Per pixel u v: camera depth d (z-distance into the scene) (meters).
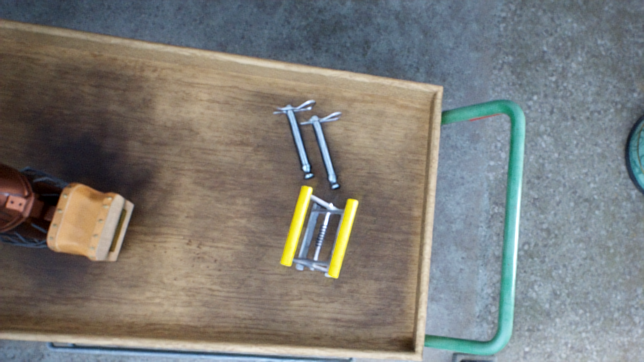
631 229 1.810
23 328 0.731
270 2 1.613
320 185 0.827
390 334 0.836
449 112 0.878
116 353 0.929
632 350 1.786
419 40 1.699
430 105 0.868
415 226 0.853
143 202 0.775
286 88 0.825
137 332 0.765
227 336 0.788
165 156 0.785
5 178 0.584
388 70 1.673
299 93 0.829
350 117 0.842
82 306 0.753
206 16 1.574
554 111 1.778
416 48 1.695
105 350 0.925
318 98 0.834
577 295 1.758
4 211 0.584
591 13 1.826
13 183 0.590
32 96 0.755
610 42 1.834
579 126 1.793
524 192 1.741
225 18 1.584
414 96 0.851
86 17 1.509
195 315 0.781
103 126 0.771
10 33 0.732
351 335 0.824
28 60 0.756
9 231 0.623
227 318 0.790
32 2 1.484
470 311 1.682
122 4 1.530
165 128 0.787
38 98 0.756
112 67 0.778
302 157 0.806
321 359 1.000
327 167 0.813
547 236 1.748
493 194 1.718
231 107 0.808
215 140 0.800
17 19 1.474
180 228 0.784
